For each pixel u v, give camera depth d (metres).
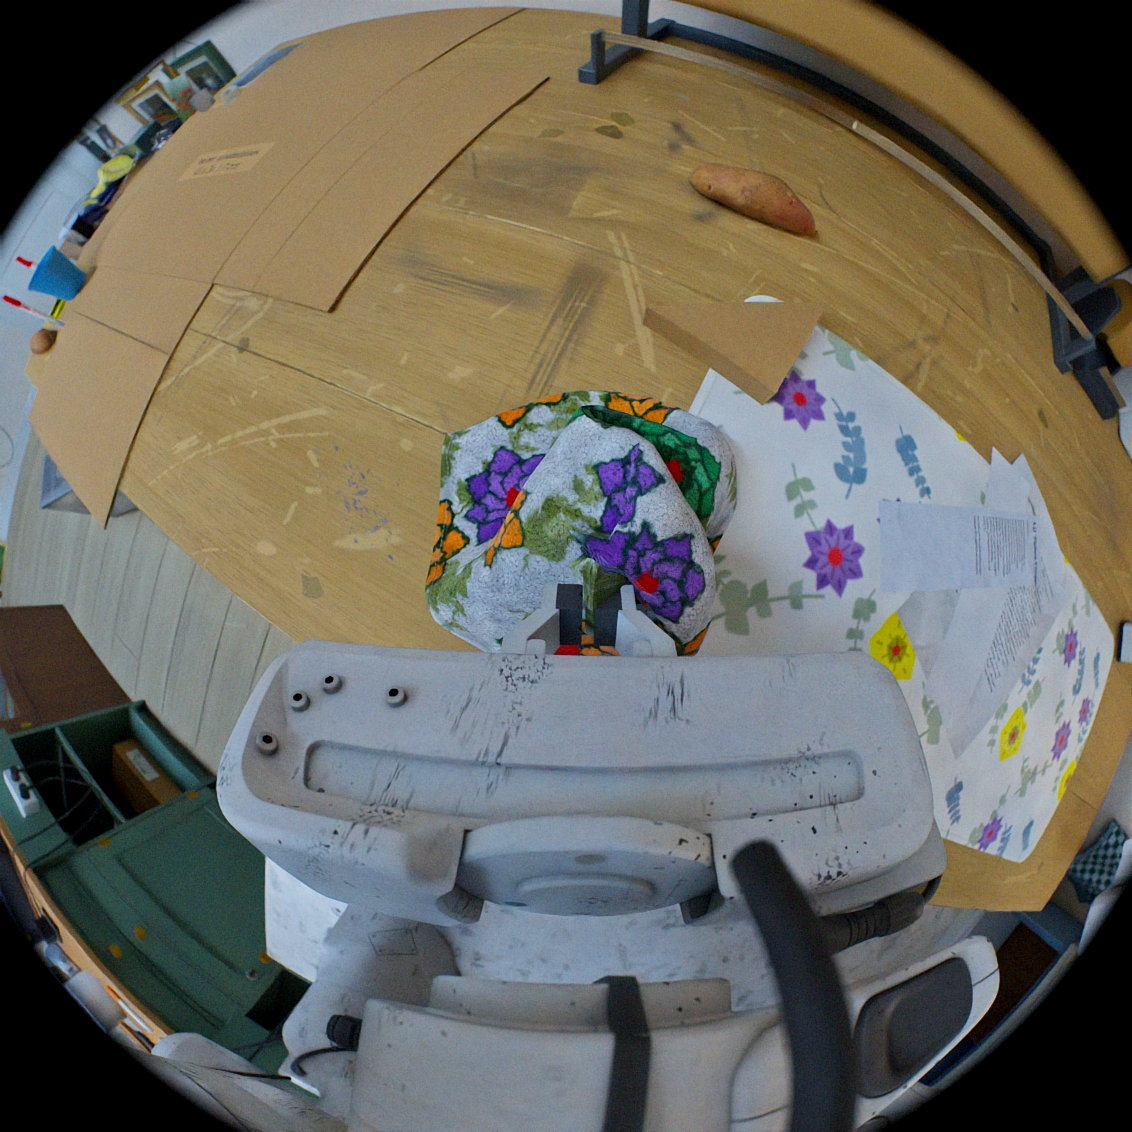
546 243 0.262
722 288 0.255
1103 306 0.156
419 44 0.272
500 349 0.263
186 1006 0.372
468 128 0.264
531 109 0.265
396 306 0.267
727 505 0.237
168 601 1.213
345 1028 0.053
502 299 0.263
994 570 0.237
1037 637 0.233
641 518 0.165
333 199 0.269
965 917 0.597
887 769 0.092
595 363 0.259
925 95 0.115
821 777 0.096
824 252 0.251
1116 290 0.126
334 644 0.135
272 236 0.272
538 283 0.262
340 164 0.270
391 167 0.266
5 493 1.250
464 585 0.222
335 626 0.266
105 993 0.253
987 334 0.241
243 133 0.284
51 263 0.215
